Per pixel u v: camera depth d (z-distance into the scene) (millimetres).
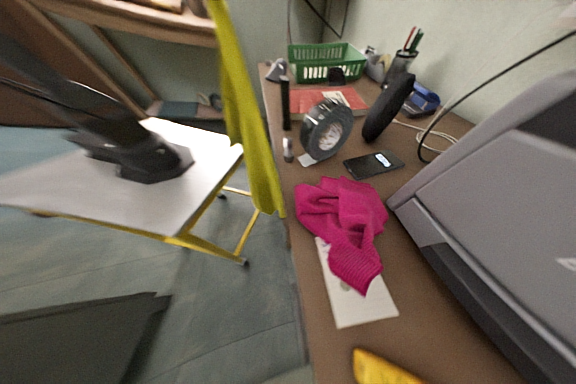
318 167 388
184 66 1448
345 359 194
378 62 746
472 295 190
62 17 1261
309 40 1465
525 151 157
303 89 592
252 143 346
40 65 275
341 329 208
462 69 536
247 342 750
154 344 752
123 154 425
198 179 489
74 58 1275
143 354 738
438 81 593
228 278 893
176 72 1471
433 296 237
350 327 210
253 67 1522
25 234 1024
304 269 247
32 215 1050
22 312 474
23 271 923
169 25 1036
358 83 703
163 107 1498
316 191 289
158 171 484
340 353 197
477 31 511
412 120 532
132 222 399
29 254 966
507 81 463
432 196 231
